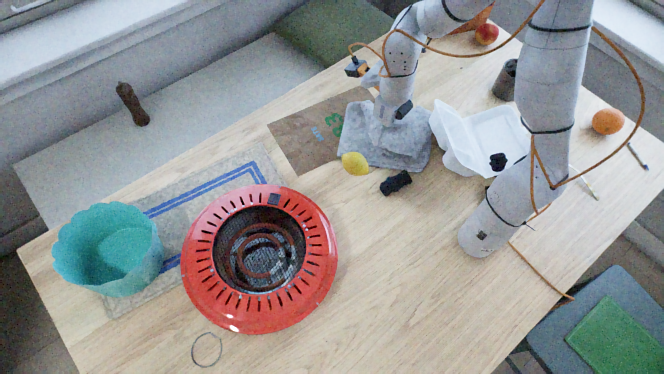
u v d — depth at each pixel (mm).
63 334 891
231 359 881
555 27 598
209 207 935
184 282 874
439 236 1035
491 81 1288
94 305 922
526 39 637
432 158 1144
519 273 999
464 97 1253
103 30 1324
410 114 1135
